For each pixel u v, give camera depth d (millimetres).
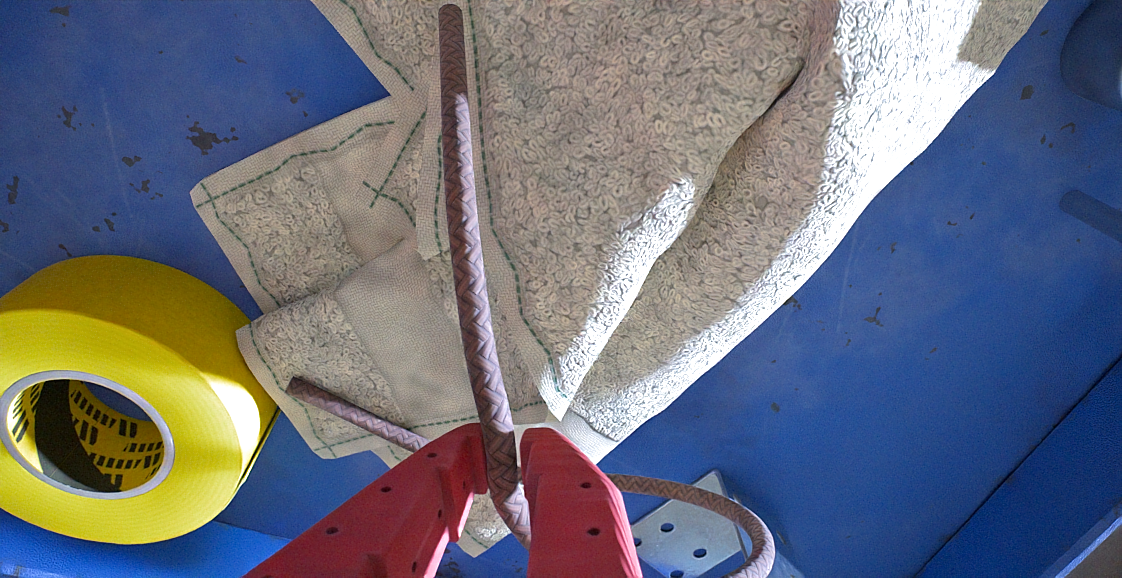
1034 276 210
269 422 215
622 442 234
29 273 196
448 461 103
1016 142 189
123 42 168
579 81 137
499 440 108
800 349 219
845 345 219
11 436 184
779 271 153
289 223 188
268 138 181
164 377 177
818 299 210
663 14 130
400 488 96
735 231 149
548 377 164
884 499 251
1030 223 201
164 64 171
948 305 213
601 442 210
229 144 181
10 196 185
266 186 183
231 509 241
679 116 130
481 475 113
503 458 110
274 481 236
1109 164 193
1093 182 196
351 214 187
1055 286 211
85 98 174
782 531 246
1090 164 193
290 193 184
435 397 197
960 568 252
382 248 193
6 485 192
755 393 226
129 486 196
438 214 159
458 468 105
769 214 142
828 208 137
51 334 170
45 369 175
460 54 134
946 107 157
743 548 209
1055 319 217
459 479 106
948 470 246
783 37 122
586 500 91
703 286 162
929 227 200
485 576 262
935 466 245
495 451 109
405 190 178
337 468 234
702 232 156
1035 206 199
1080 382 229
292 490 238
